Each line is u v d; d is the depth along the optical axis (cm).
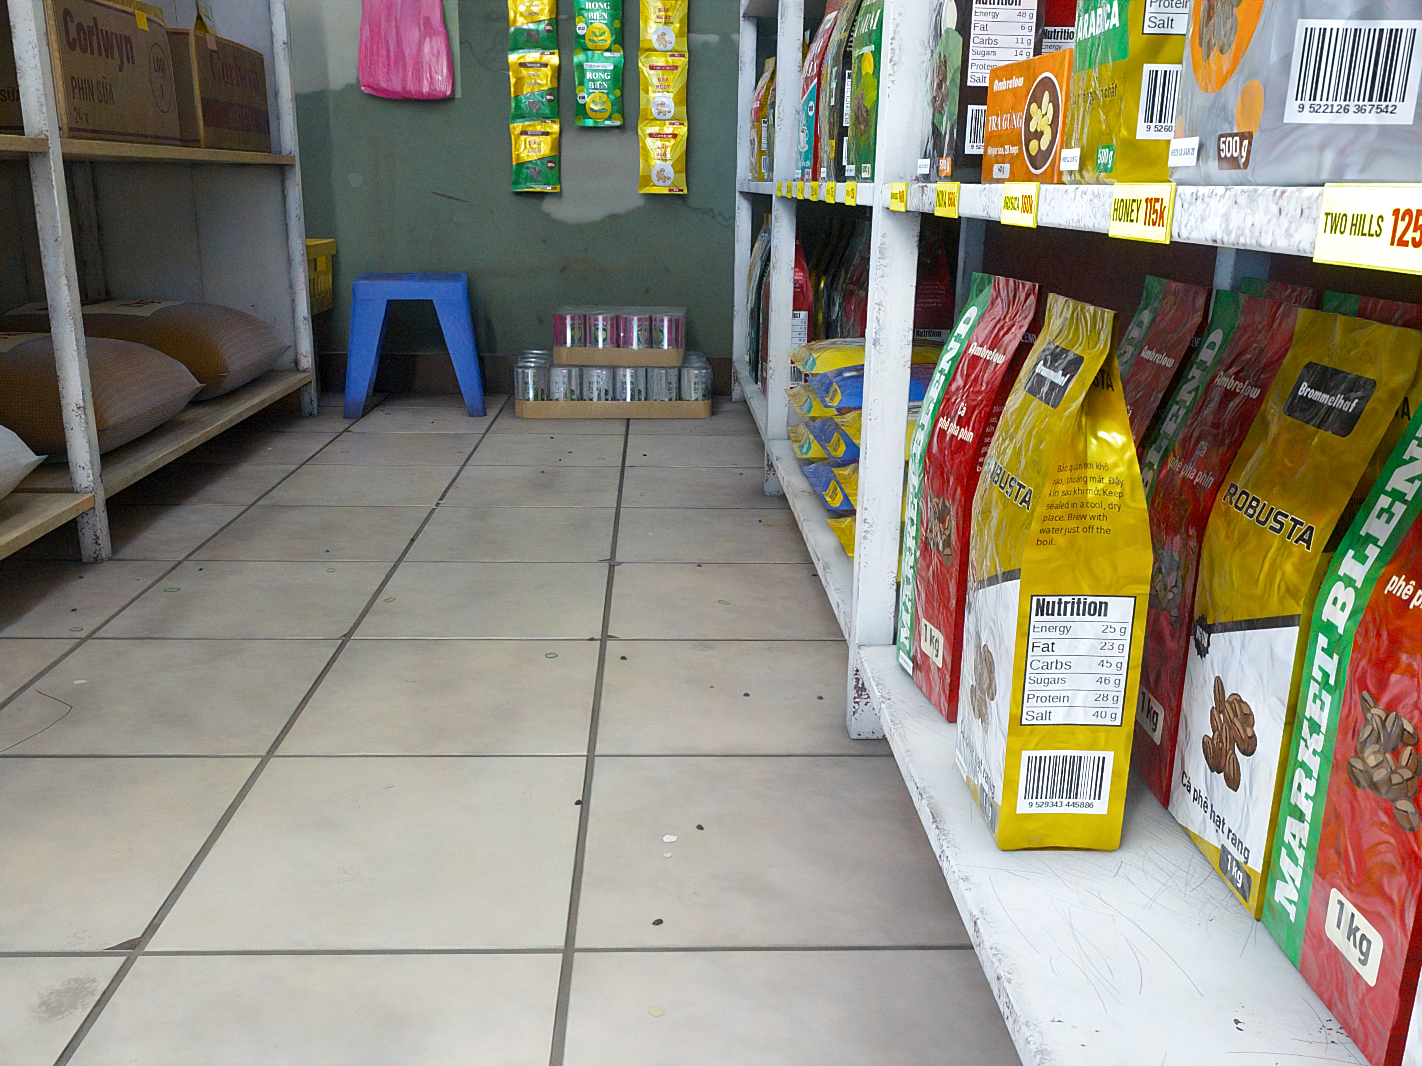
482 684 129.3
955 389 97.1
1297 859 67.1
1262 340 79.5
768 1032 76.9
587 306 293.6
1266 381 77.1
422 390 302.9
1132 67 57.6
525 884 92.7
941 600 97.6
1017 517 75.1
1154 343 94.8
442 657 136.4
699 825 101.1
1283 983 66.6
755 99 271.5
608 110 281.7
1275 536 69.7
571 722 120.5
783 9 187.0
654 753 114.3
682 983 81.5
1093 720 76.7
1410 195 30.6
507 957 84.0
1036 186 60.6
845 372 158.7
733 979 82.0
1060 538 73.4
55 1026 76.5
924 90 97.1
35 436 174.7
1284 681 68.2
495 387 303.3
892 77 100.7
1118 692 76.1
